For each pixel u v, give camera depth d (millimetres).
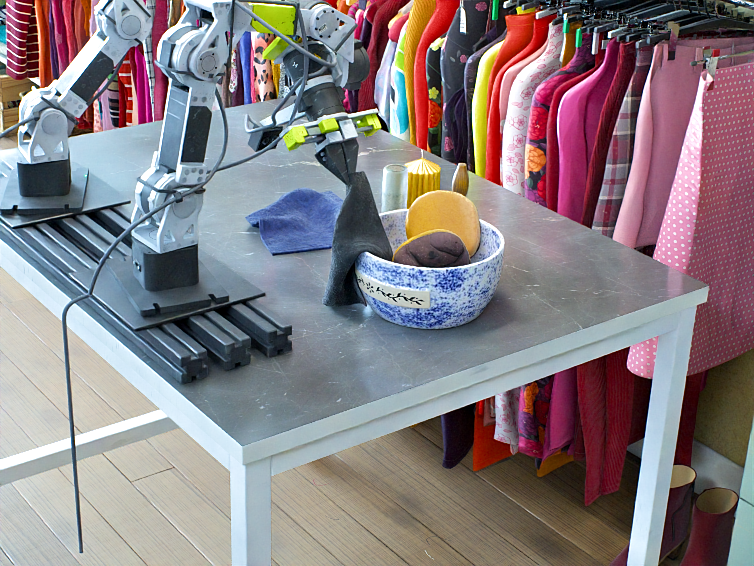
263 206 2357
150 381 1845
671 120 2454
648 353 2510
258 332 1873
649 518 2292
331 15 1929
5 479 2778
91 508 3031
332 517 3032
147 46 3737
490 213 2362
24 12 4440
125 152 2574
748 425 3005
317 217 2293
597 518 3061
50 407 3414
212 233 2245
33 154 2181
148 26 2196
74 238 2169
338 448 1782
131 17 2164
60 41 4241
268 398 1772
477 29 2722
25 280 2177
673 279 2144
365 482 3161
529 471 3225
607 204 2473
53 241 2111
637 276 2149
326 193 2409
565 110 2462
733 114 2404
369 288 1950
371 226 1984
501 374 1923
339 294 1985
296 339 1922
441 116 2791
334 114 1955
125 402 3448
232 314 1923
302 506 3066
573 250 2232
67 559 2863
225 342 1821
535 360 1940
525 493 3141
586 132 2516
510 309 2029
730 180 2470
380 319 1986
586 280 2130
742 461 3044
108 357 1971
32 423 3343
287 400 1769
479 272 1923
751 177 2505
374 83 2919
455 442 3055
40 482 3115
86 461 3200
